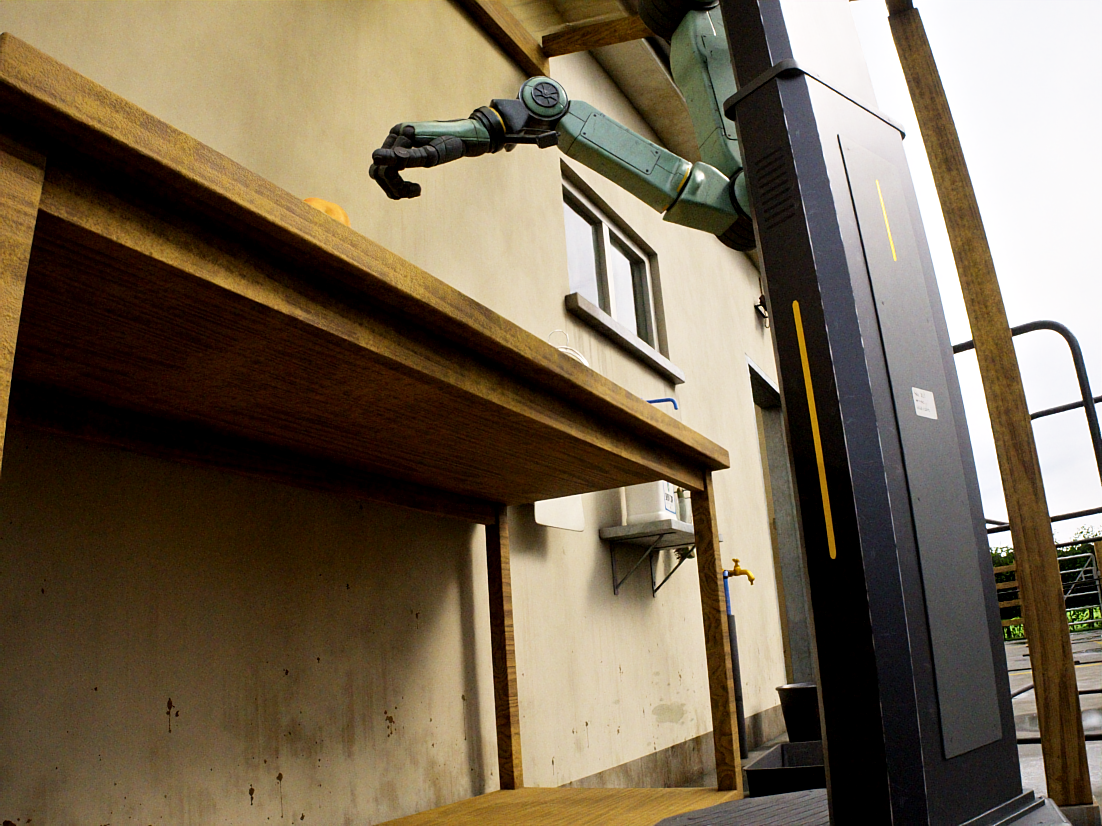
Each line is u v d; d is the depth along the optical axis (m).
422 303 0.843
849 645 0.789
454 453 1.446
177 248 0.620
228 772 1.203
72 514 1.064
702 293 4.152
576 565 2.383
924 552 0.812
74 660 1.020
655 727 2.658
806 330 0.877
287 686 1.353
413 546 1.740
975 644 0.833
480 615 1.909
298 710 1.362
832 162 0.916
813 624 0.832
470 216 2.219
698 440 1.566
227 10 1.500
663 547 2.864
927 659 0.774
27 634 0.968
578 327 2.712
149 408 1.091
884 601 0.776
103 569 1.091
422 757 1.621
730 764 1.534
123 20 1.266
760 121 0.960
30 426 0.966
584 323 2.762
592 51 3.379
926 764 0.733
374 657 1.562
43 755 0.949
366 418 1.211
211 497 1.293
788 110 0.930
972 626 0.837
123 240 0.574
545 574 2.214
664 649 2.846
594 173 3.124
